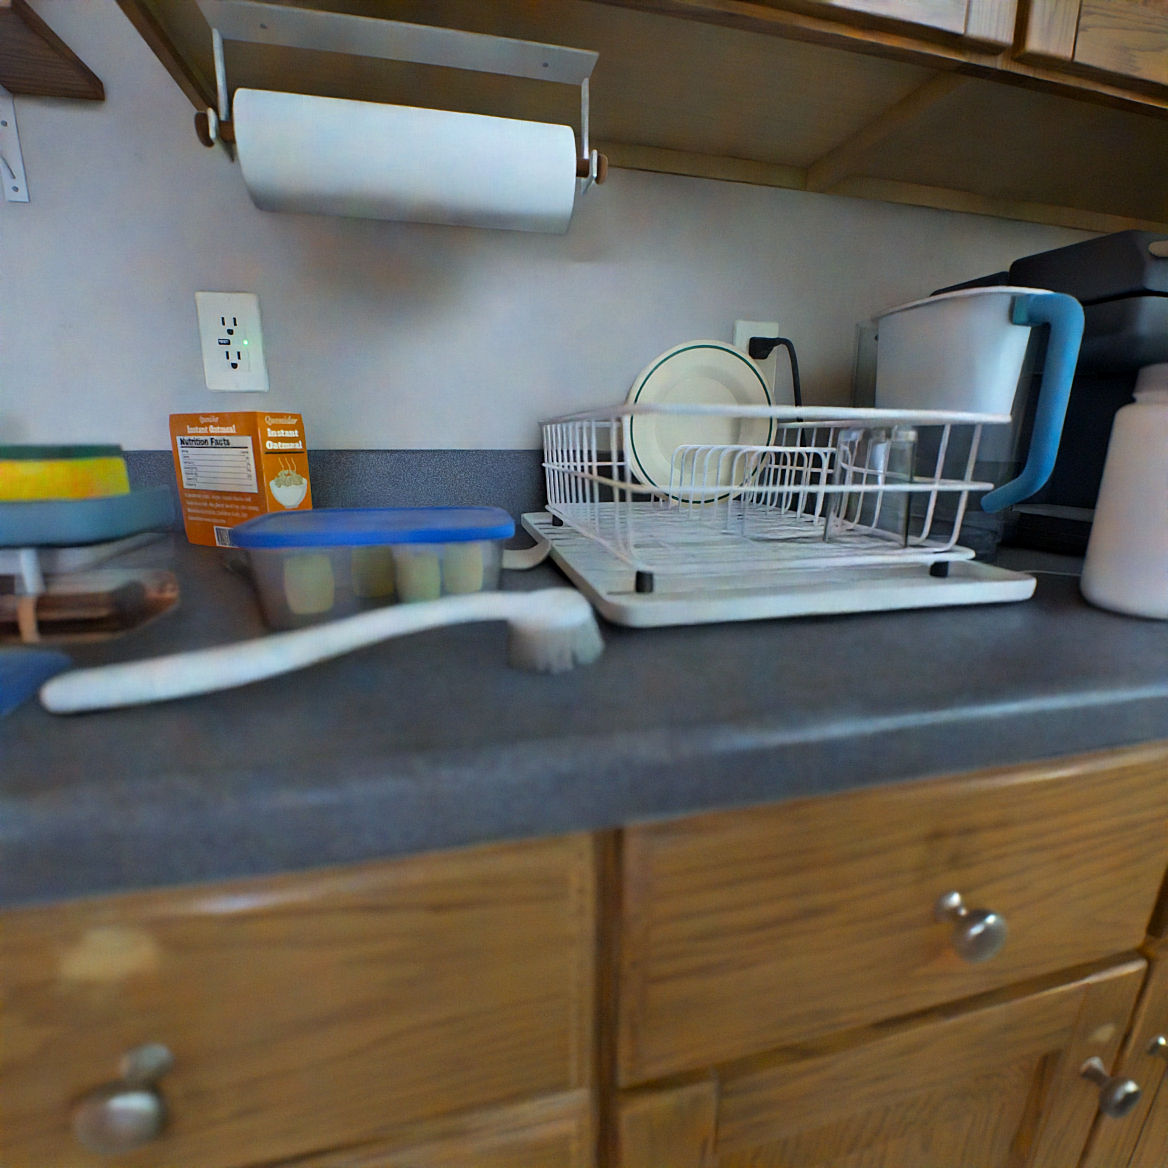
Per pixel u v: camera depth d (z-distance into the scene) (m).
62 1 0.582
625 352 0.806
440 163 0.495
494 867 0.239
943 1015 0.342
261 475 0.564
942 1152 0.375
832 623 0.378
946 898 0.306
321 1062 0.243
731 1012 0.292
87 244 0.639
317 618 0.380
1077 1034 0.376
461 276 0.735
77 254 0.639
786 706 0.257
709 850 0.263
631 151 0.737
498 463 0.782
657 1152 0.307
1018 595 0.414
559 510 0.655
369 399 0.746
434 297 0.734
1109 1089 0.368
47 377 0.660
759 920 0.281
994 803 0.299
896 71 0.576
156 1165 0.237
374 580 0.412
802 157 0.762
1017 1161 0.410
